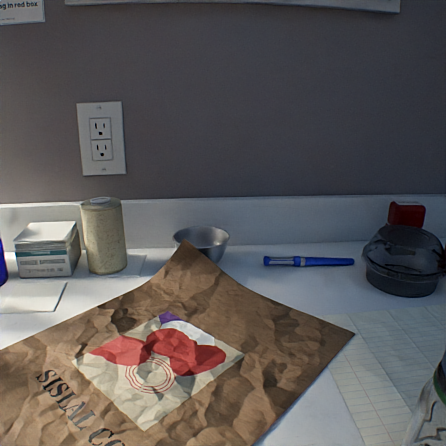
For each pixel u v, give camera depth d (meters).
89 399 0.308
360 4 0.517
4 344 0.373
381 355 0.365
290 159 0.607
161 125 0.569
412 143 0.616
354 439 0.273
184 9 0.513
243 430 0.281
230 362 0.359
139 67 0.536
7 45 0.503
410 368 0.345
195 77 0.549
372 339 0.390
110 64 0.530
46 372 0.335
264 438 0.277
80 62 0.524
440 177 0.643
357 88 0.576
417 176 0.638
